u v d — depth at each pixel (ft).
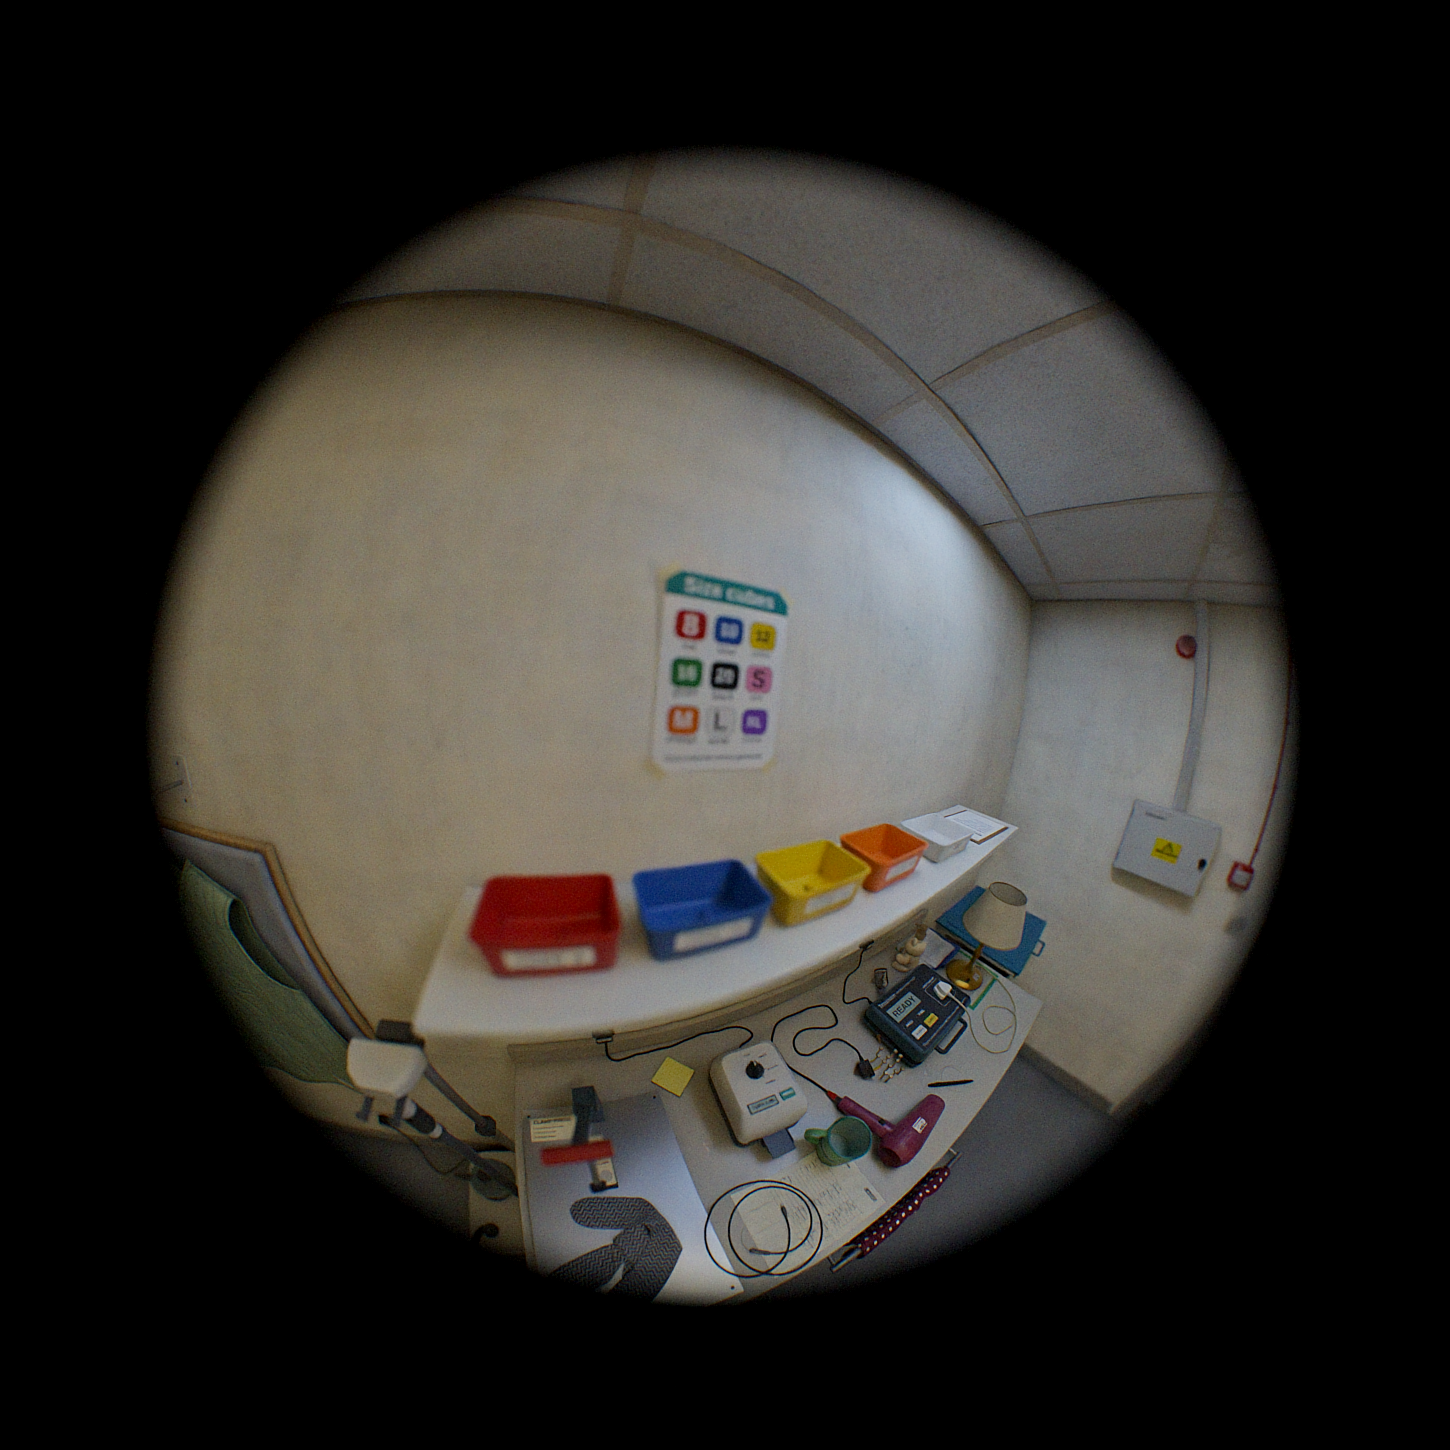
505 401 0.810
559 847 1.318
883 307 0.665
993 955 2.542
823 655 1.772
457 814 1.089
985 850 1.937
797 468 1.487
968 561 2.446
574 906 1.130
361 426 0.508
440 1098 1.007
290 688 0.622
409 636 0.894
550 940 0.774
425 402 0.632
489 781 1.141
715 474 1.310
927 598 2.166
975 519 2.329
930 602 2.192
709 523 1.353
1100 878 2.375
